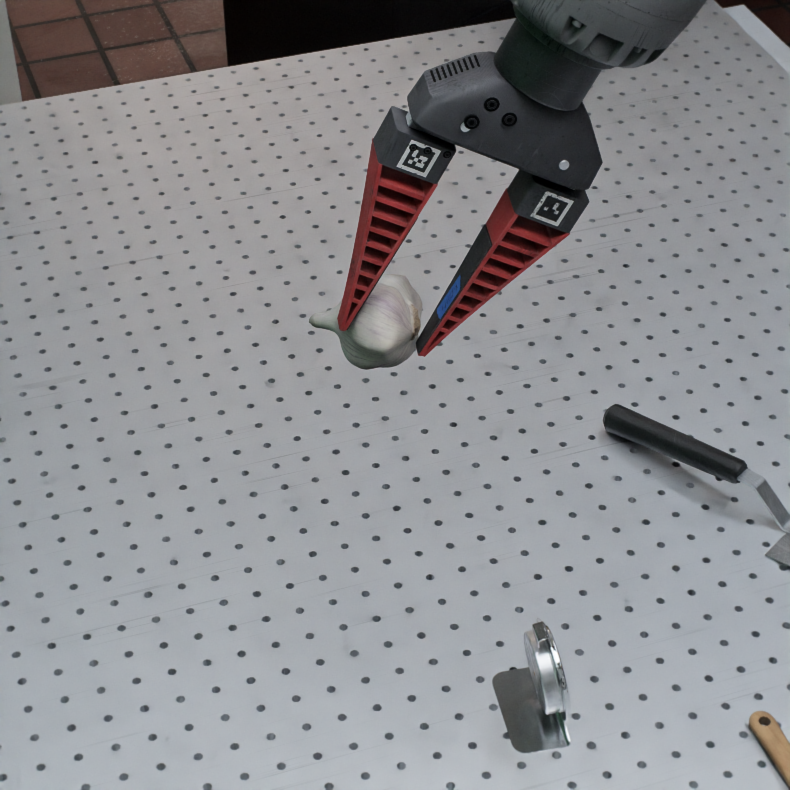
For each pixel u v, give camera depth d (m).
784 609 1.188
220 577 1.212
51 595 1.199
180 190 1.598
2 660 1.153
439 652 1.158
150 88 1.744
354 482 1.288
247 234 1.542
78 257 1.515
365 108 1.712
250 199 1.586
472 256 0.948
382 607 1.190
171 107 1.714
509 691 1.130
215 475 1.295
